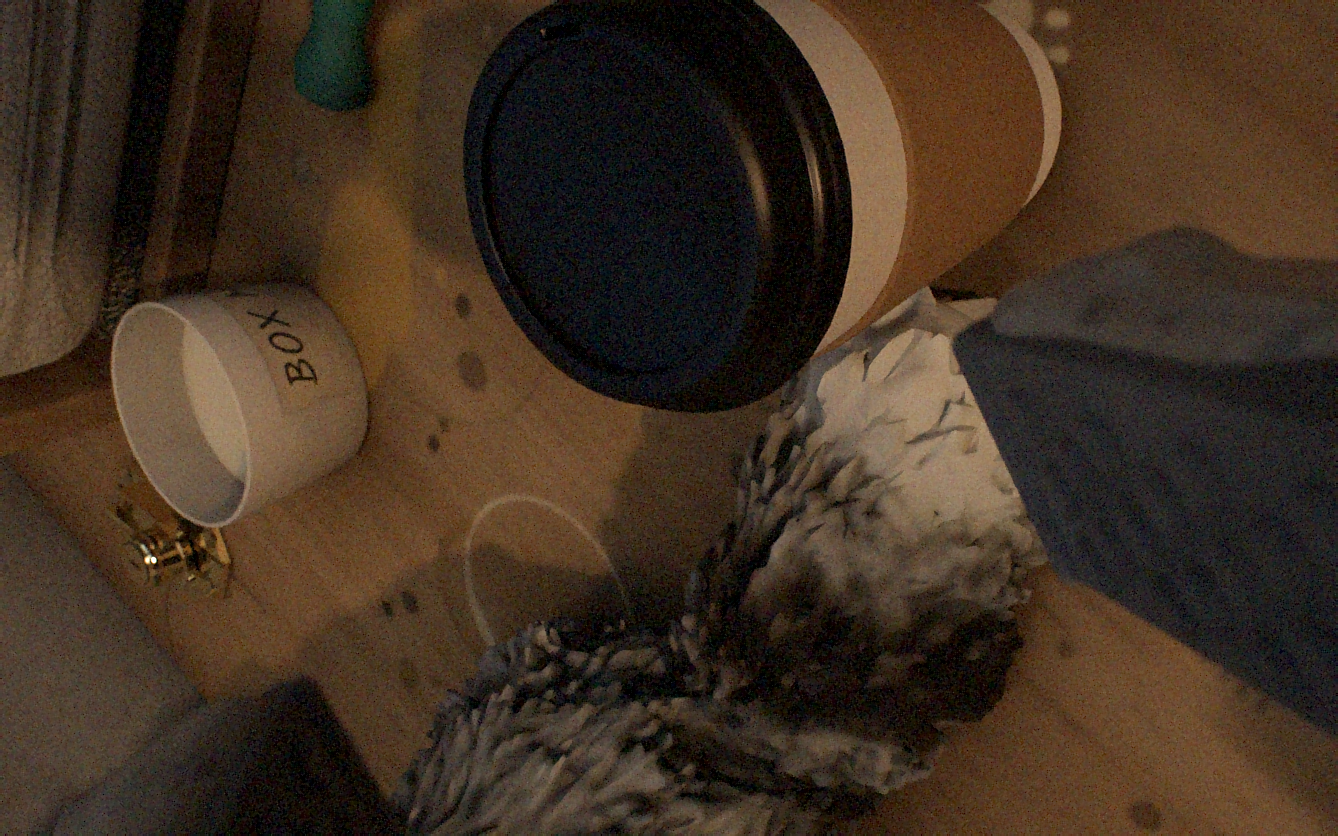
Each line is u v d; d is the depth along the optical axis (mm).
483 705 329
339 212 413
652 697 314
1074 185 269
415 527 439
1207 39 246
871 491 263
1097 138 264
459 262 388
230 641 539
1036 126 247
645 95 189
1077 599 297
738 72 182
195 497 440
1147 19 251
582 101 196
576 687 321
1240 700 280
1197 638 60
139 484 532
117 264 450
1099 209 268
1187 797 295
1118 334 58
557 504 393
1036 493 73
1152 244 66
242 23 408
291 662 514
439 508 429
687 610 326
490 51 356
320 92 377
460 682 450
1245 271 58
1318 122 239
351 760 71
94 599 585
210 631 546
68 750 533
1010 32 254
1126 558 64
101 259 439
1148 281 61
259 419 398
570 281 211
